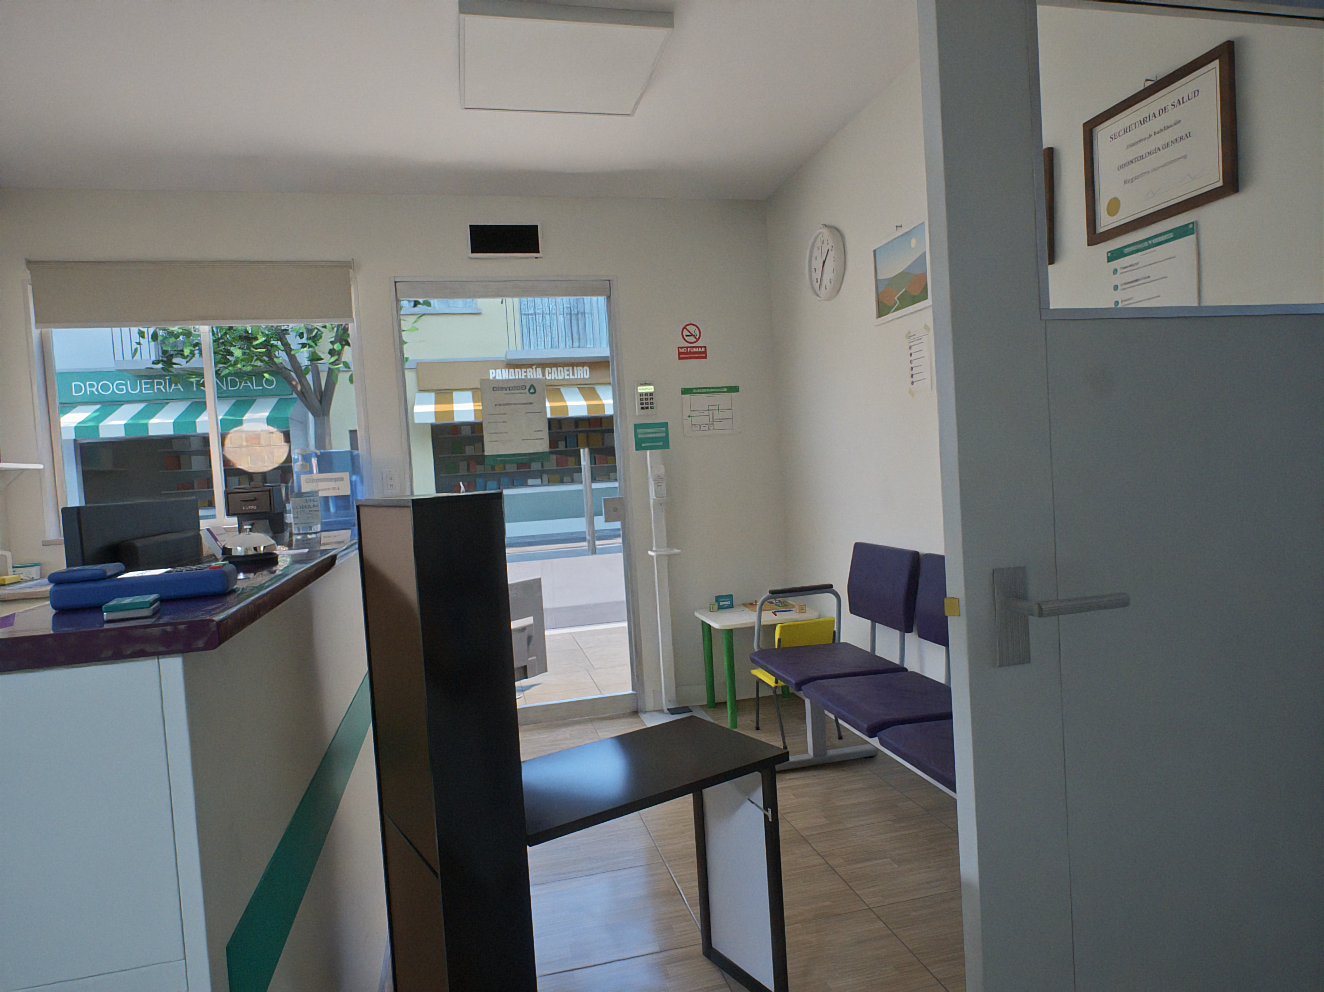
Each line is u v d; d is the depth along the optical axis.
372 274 3.696
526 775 1.690
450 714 1.319
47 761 0.744
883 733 2.222
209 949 0.784
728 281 4.096
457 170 3.478
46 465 3.421
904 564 2.932
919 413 2.887
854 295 3.291
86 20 2.226
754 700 4.118
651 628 4.045
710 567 4.110
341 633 1.681
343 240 3.663
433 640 1.304
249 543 1.307
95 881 0.756
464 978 1.331
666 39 2.430
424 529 1.296
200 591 0.923
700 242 4.057
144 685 0.762
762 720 3.794
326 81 2.644
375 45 2.446
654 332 4.012
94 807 0.754
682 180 3.775
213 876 0.810
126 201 3.456
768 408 4.163
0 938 0.739
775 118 3.153
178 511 1.576
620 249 3.962
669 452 4.045
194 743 0.784
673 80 2.789
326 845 1.372
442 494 1.502
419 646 1.330
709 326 4.079
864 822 2.679
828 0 2.359
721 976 1.924
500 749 1.366
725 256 4.090
